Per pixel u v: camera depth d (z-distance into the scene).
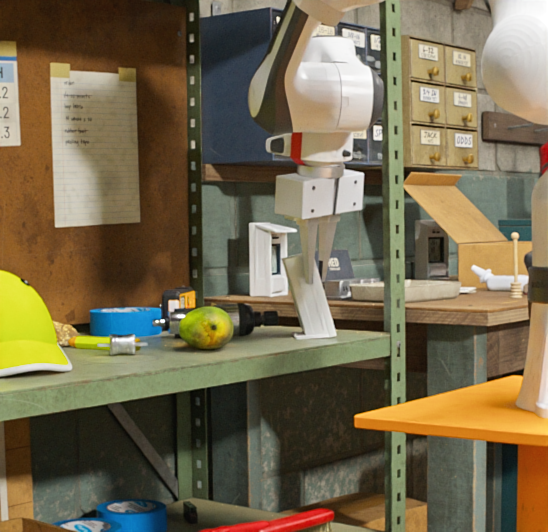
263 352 1.656
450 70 2.562
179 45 2.144
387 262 1.912
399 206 1.881
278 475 2.418
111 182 2.024
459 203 2.568
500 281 2.242
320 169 1.756
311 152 1.744
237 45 2.149
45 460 1.947
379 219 2.671
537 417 1.145
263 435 2.374
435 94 2.513
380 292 1.994
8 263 1.859
